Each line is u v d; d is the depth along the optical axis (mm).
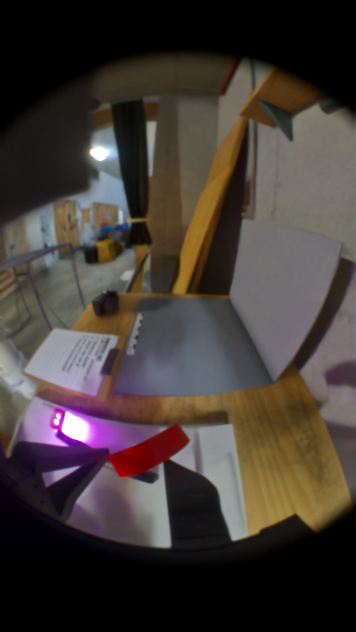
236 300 613
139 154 969
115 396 295
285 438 210
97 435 190
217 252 1357
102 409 262
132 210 1329
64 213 4468
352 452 93
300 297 262
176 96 575
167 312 581
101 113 720
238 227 846
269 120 227
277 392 315
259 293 434
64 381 289
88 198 5955
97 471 58
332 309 265
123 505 90
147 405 289
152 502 104
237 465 163
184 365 385
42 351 348
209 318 564
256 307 453
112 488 113
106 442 183
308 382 319
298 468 141
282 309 325
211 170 1032
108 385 312
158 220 1510
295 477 126
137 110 615
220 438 212
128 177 1107
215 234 1403
